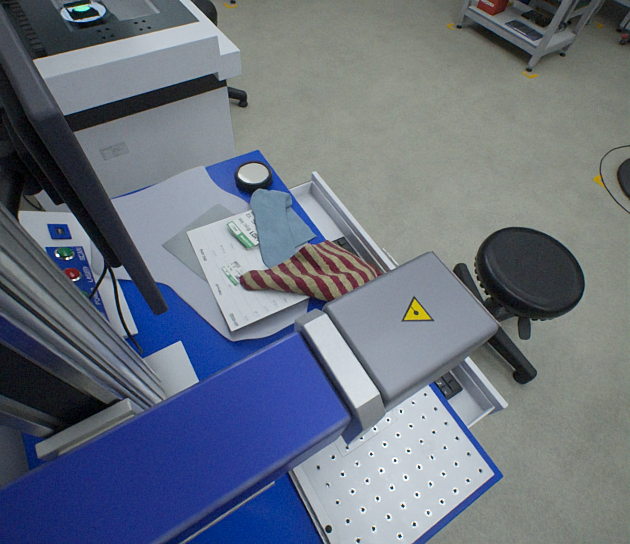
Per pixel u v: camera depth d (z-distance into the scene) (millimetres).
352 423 319
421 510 564
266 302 722
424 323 337
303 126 2223
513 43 2723
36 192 464
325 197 985
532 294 1122
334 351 319
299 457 300
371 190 1984
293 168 2030
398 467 593
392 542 540
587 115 2490
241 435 289
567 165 2205
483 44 2897
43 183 433
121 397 380
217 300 732
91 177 306
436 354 322
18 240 278
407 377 309
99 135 1128
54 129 264
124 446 279
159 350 677
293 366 321
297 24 2858
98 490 264
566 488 1294
